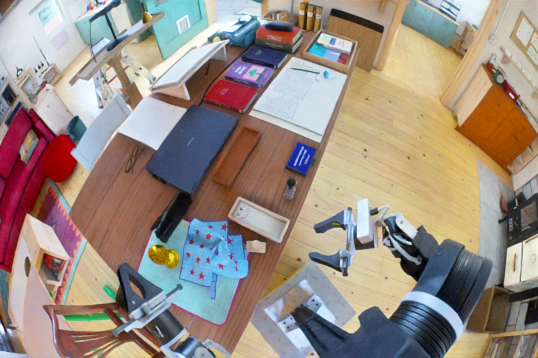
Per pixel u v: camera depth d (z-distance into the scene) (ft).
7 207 3.027
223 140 2.529
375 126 5.863
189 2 6.707
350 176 5.146
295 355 2.256
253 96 2.810
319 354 0.859
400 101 6.435
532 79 2.292
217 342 1.626
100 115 2.485
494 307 2.905
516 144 4.003
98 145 2.612
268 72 3.051
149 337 2.313
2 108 3.619
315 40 3.605
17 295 1.929
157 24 6.028
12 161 3.598
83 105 6.716
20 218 3.690
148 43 8.498
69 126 5.142
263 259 2.000
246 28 3.262
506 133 4.158
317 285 2.695
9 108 4.085
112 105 2.608
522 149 3.847
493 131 4.596
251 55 3.252
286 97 2.848
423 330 0.452
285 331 2.375
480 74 4.227
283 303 2.567
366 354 0.481
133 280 0.986
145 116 2.752
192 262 1.943
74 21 7.539
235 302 1.814
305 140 2.585
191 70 2.680
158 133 2.601
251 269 1.957
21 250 2.612
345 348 0.616
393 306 3.759
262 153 2.503
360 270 4.178
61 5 5.455
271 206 2.231
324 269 4.219
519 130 3.564
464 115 5.373
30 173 4.084
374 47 6.234
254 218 2.150
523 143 3.686
